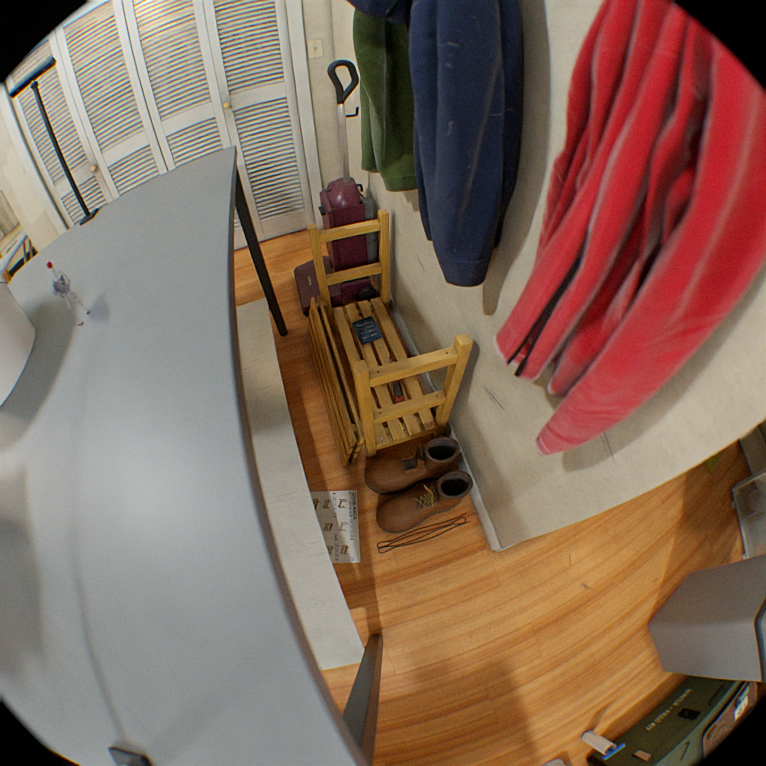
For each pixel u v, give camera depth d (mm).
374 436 1073
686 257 150
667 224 177
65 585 204
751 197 90
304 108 1218
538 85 279
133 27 418
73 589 204
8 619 145
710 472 1085
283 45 871
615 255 243
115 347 366
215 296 397
